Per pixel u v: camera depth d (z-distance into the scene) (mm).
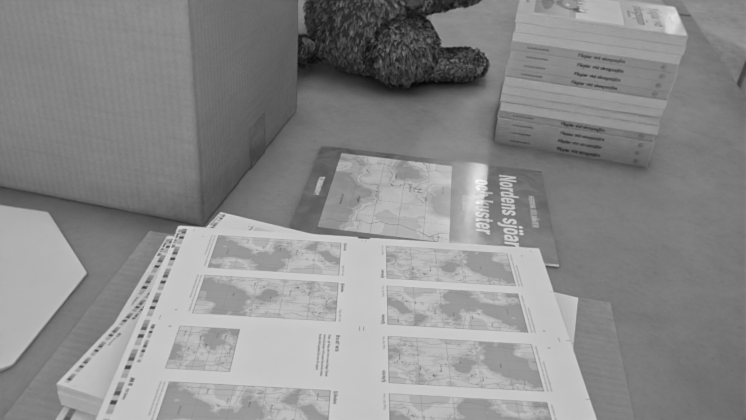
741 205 851
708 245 771
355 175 837
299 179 828
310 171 846
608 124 901
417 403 463
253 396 458
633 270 721
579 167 905
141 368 472
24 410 513
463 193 820
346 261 589
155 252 685
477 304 554
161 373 469
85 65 661
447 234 745
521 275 590
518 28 865
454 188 828
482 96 1081
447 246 619
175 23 617
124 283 642
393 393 469
